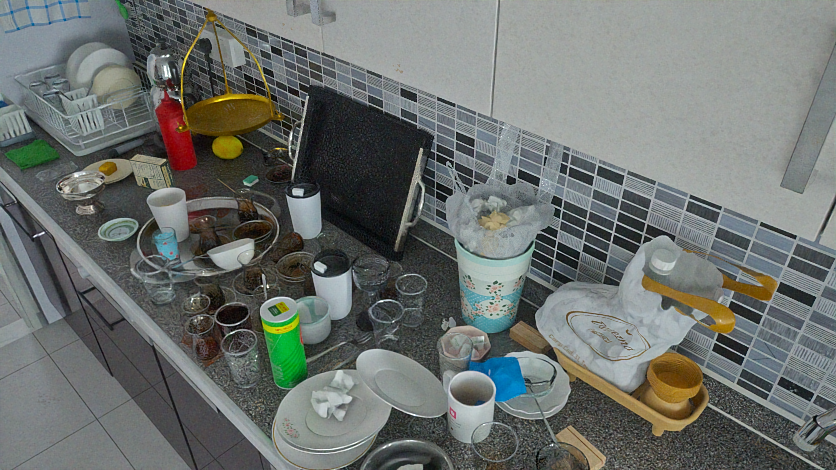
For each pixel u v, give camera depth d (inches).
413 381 47.53
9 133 81.26
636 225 45.05
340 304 52.37
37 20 82.47
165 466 82.91
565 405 46.39
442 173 57.55
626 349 41.81
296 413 44.49
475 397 45.28
